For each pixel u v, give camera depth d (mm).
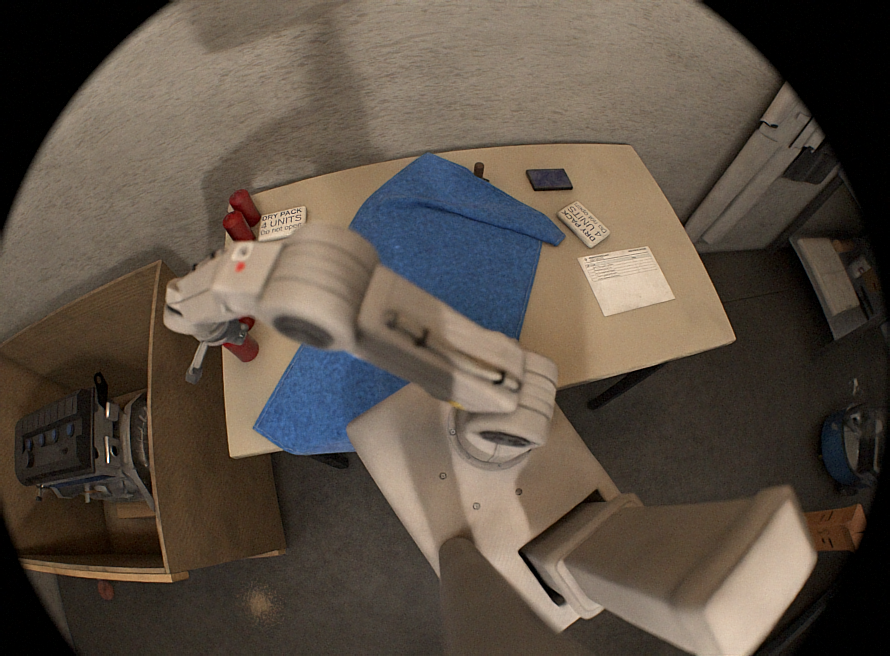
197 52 477
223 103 623
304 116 735
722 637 146
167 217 864
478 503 528
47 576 1128
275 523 1234
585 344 736
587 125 910
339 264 252
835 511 1054
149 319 995
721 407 1515
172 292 348
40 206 582
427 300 301
